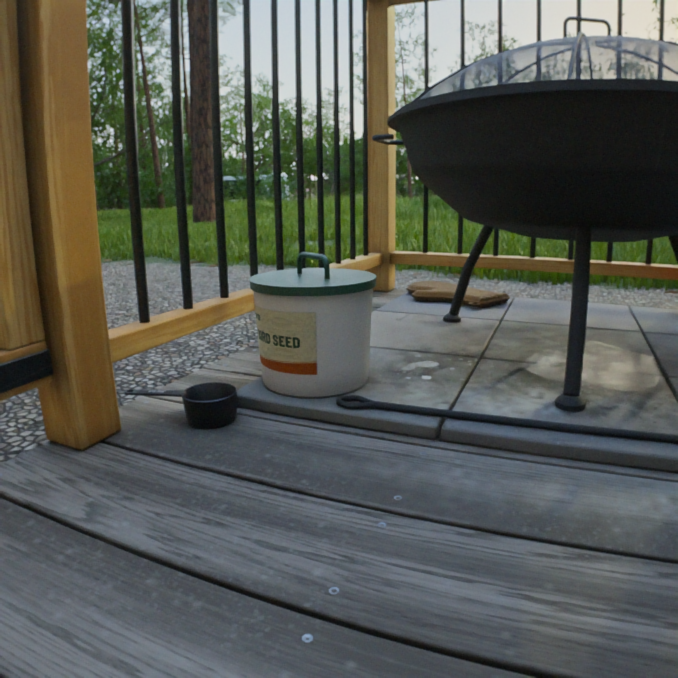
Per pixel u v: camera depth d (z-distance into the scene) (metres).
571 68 0.574
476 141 0.666
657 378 0.768
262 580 0.396
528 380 0.776
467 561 0.415
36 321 0.548
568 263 1.410
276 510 0.493
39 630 0.331
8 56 0.475
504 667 0.314
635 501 0.485
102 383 0.624
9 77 0.480
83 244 0.579
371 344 0.979
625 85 0.527
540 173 0.636
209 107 8.234
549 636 0.331
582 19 0.788
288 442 0.635
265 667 0.313
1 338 0.519
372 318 1.187
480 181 0.709
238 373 0.897
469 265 1.082
